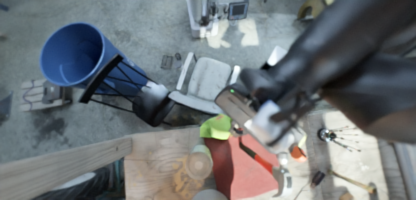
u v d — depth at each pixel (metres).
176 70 1.650
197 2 1.218
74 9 1.800
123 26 1.753
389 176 0.527
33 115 1.539
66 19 1.771
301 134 0.204
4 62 1.656
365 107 0.128
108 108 1.564
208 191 0.490
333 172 0.506
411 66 0.109
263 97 0.164
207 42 1.718
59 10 1.797
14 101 1.567
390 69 0.118
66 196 0.864
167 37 1.727
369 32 0.104
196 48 1.702
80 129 1.518
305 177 0.526
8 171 0.187
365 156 0.541
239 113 0.249
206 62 1.206
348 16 0.109
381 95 0.115
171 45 1.707
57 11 1.794
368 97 0.126
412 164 0.521
